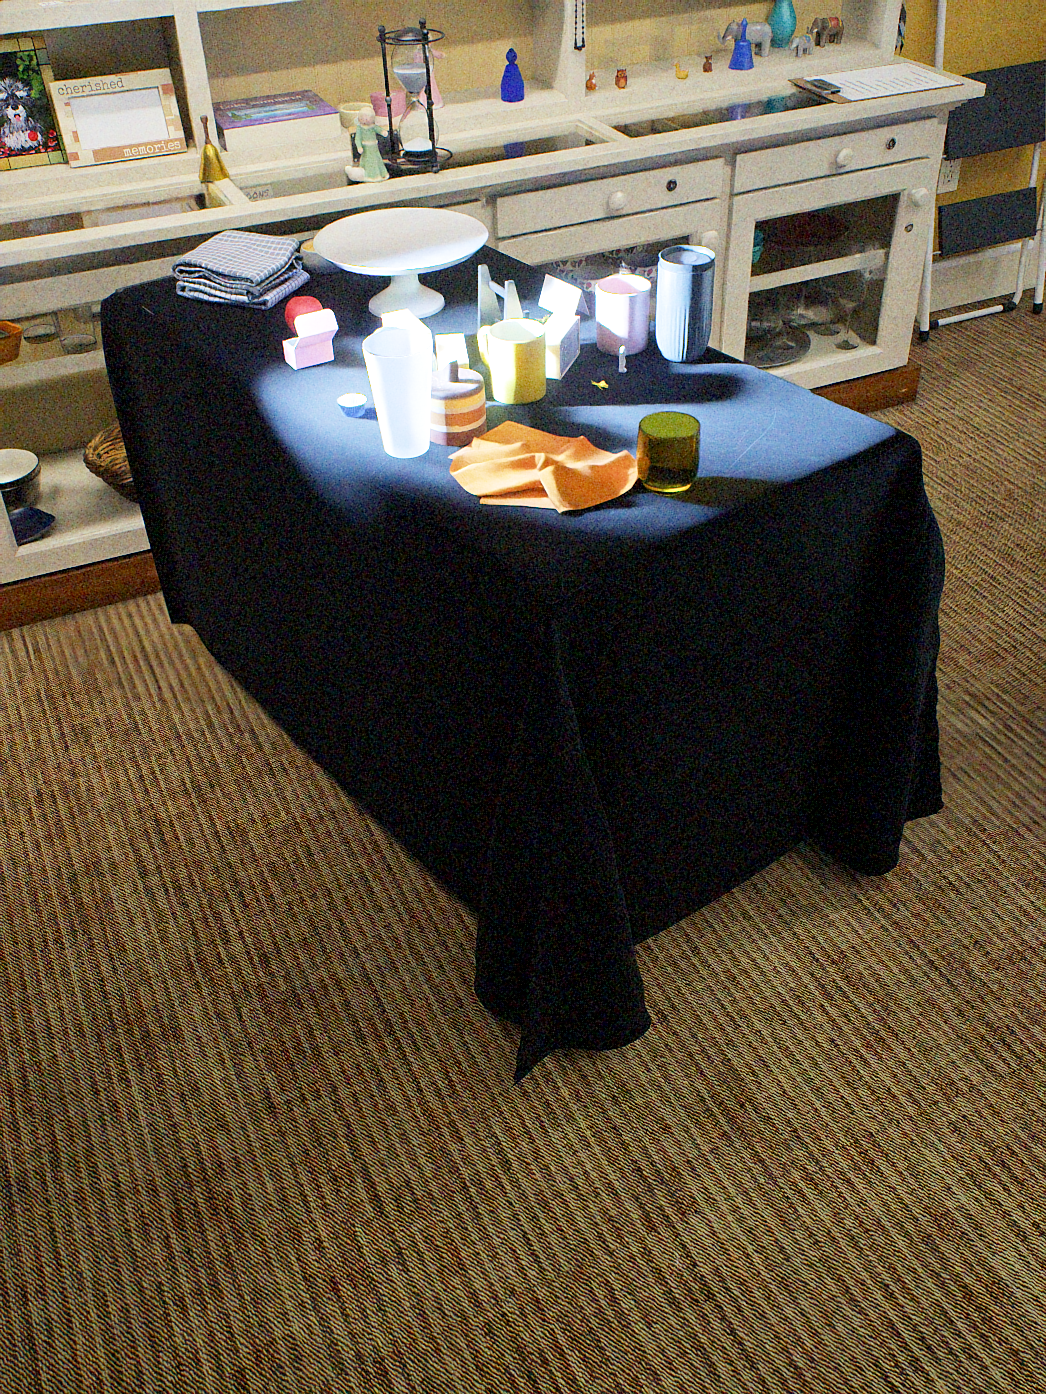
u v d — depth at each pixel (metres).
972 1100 1.833
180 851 2.263
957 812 2.279
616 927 1.742
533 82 3.053
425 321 2.143
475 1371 1.567
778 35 3.194
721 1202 1.724
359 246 2.122
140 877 2.217
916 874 2.168
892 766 2.005
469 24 2.951
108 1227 1.725
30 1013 2.002
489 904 1.797
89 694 2.617
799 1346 1.579
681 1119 1.822
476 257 2.356
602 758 1.721
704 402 1.883
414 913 2.134
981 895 2.128
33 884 2.213
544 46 2.986
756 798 2.000
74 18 2.460
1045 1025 1.928
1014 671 2.583
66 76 2.686
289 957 2.070
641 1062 1.896
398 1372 1.569
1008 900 2.118
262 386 1.967
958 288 3.952
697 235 2.965
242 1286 1.657
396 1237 1.700
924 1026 1.932
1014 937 2.058
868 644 2.009
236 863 2.236
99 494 2.736
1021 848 2.208
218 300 2.209
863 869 2.107
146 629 2.788
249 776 2.409
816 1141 1.790
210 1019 1.981
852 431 1.788
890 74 3.098
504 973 1.859
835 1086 1.856
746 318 3.155
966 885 2.146
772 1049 1.907
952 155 3.573
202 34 2.744
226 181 2.646
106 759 2.460
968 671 2.588
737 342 3.173
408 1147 1.801
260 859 2.241
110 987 2.035
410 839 2.164
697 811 1.915
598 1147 1.792
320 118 2.733
